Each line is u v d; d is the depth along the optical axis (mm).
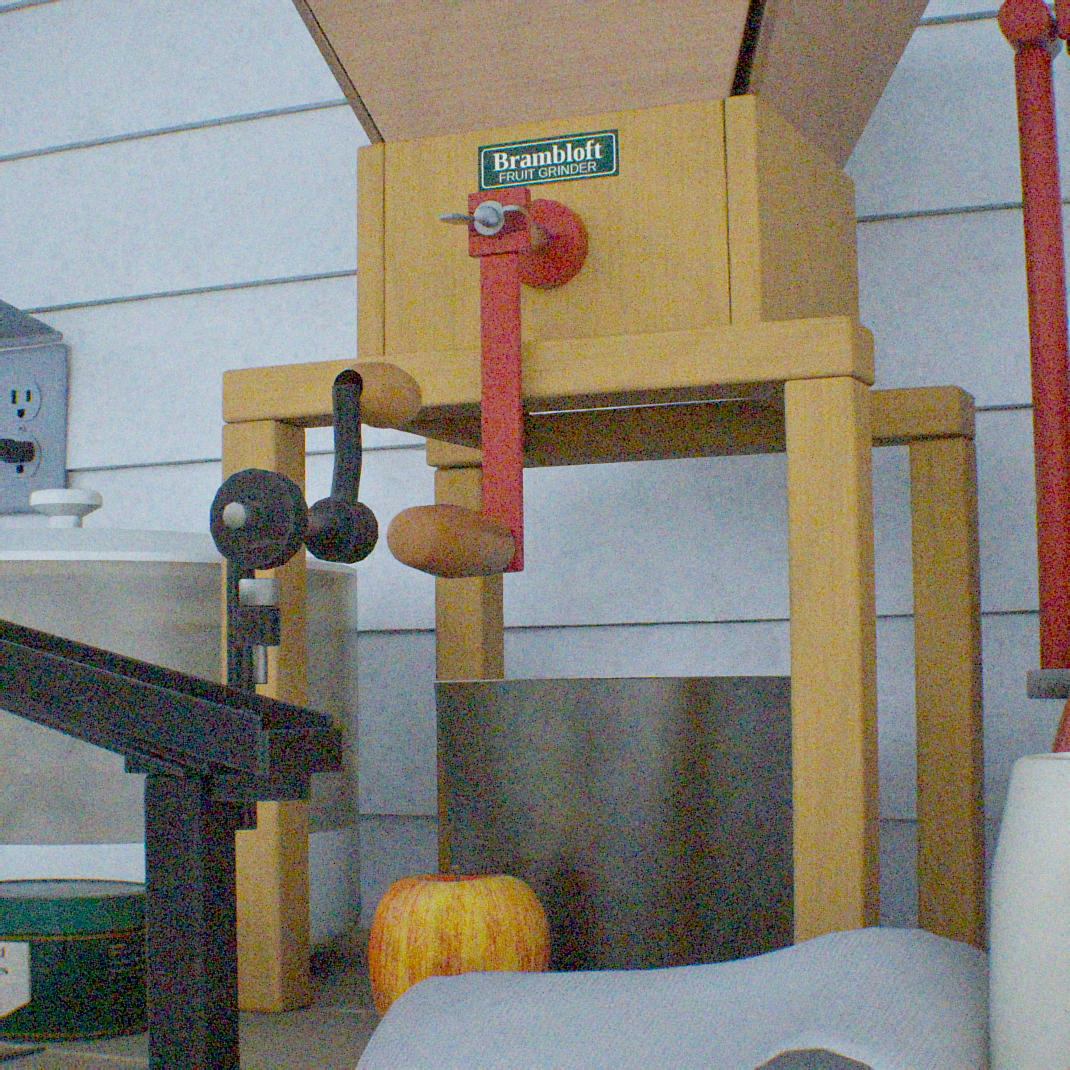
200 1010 631
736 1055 576
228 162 1366
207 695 677
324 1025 881
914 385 1156
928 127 1166
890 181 1171
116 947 846
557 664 1242
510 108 941
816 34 939
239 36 1367
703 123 901
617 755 898
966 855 1008
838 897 811
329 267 1319
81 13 1430
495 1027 618
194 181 1375
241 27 1368
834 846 813
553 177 929
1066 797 532
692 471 1215
